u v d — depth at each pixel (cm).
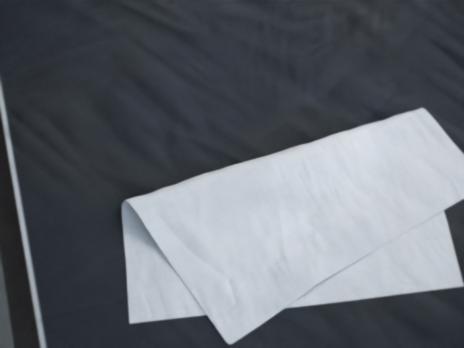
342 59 97.4
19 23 99.6
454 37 98.8
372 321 83.4
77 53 97.7
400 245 86.9
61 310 83.9
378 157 91.1
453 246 87.0
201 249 86.5
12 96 95.1
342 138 90.9
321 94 95.3
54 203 89.1
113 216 88.5
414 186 89.9
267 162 88.9
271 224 87.6
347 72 96.6
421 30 99.3
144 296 84.4
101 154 91.8
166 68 96.8
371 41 98.6
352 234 87.4
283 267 85.5
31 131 93.0
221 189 88.0
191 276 85.3
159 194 87.5
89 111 94.2
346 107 94.5
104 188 89.9
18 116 93.9
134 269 85.7
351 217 88.2
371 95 95.2
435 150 91.8
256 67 96.9
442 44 98.4
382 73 96.6
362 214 88.4
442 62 97.3
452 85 95.9
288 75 96.4
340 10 100.6
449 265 86.0
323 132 93.1
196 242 86.8
